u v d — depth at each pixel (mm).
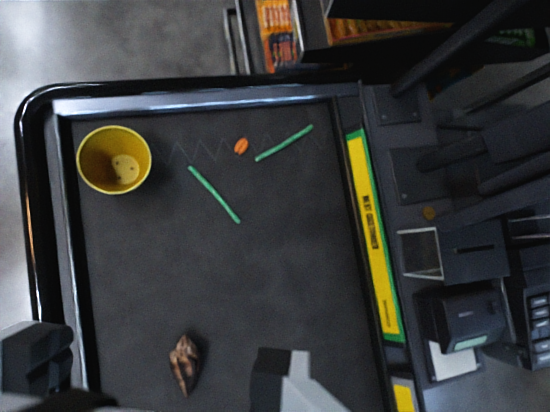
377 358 627
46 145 558
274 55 1180
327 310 625
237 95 618
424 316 633
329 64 1180
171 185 593
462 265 564
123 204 572
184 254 583
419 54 811
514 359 618
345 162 643
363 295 645
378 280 624
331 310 626
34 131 542
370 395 623
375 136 690
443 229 507
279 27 1186
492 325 593
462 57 865
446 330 582
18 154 527
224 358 577
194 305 577
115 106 570
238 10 1215
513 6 442
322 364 611
